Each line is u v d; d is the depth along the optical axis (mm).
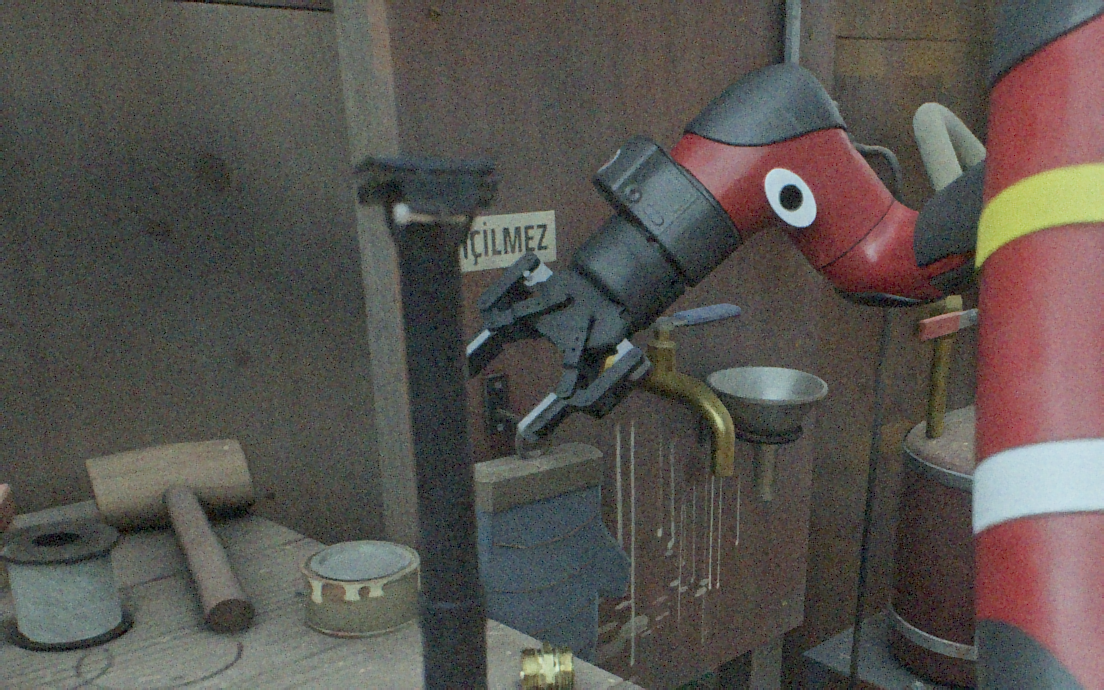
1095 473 574
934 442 1623
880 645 1788
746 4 1236
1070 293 594
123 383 1238
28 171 1137
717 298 1311
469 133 1034
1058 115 619
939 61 2112
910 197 2150
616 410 1241
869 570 2374
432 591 684
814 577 2231
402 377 1086
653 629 1375
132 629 1014
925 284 1019
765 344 1392
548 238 1121
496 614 1108
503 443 1143
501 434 1138
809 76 1020
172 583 1086
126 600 1054
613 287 990
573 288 1019
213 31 1219
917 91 2086
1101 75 616
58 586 966
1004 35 663
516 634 1050
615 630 1327
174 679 953
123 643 994
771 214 1027
